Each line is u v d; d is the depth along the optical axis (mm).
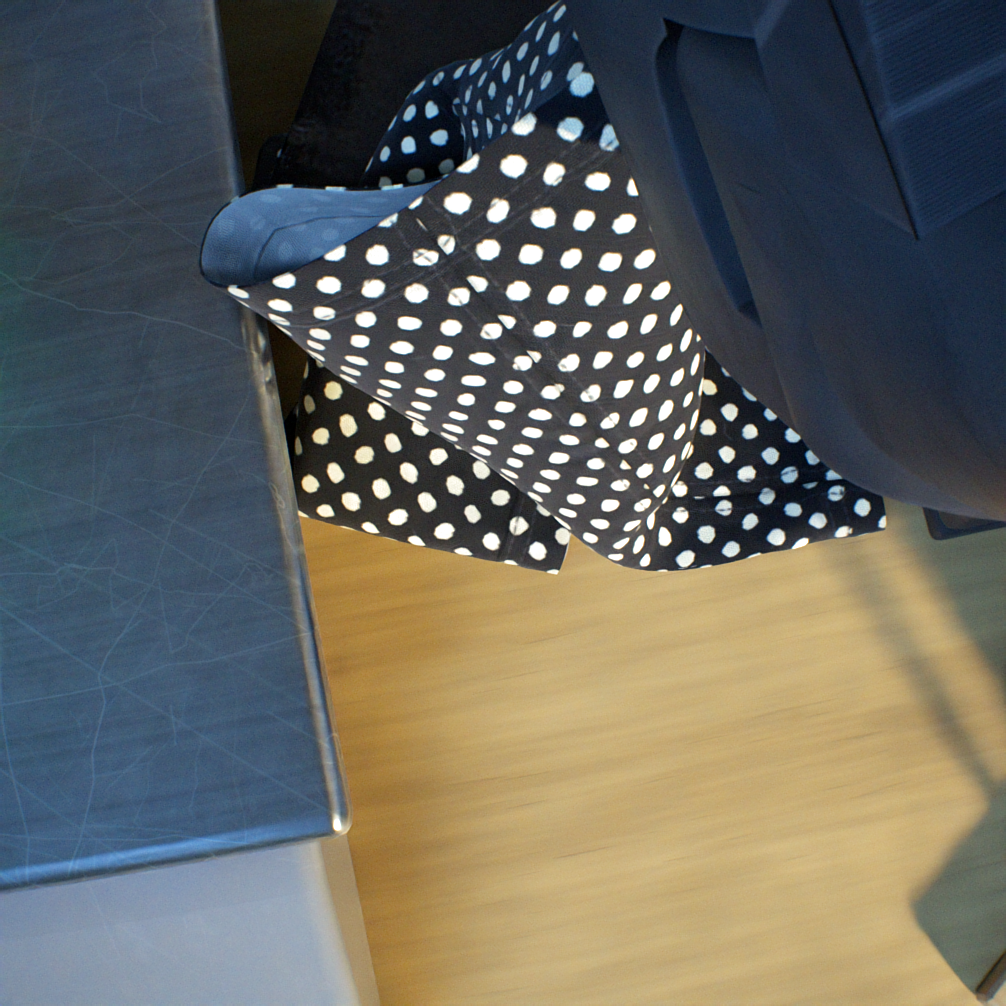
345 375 319
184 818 274
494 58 321
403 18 413
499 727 383
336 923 298
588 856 374
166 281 302
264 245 307
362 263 273
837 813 376
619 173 266
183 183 308
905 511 397
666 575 393
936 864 373
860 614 390
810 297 153
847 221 137
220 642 283
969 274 124
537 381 306
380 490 374
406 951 368
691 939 368
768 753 381
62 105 314
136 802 275
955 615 390
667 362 319
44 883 273
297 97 431
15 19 321
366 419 374
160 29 319
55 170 310
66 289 302
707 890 372
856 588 392
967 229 124
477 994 365
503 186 264
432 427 340
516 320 289
